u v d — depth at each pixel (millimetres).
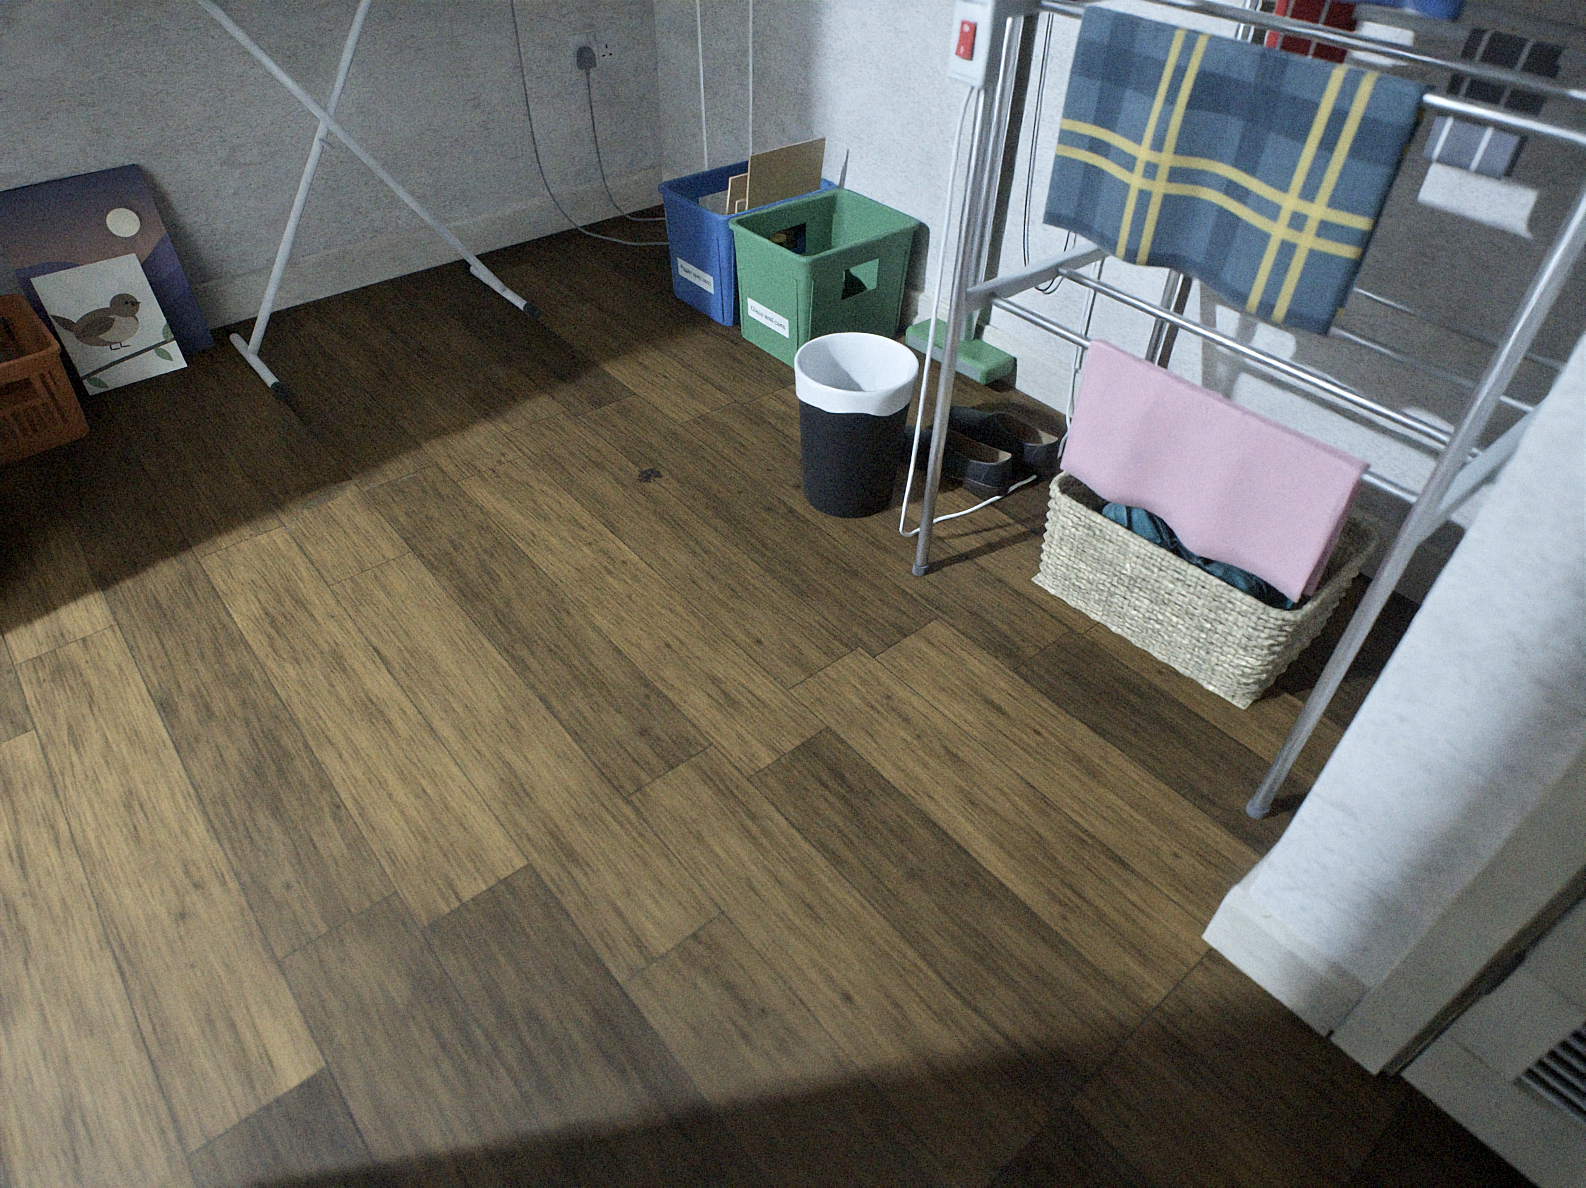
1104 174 1192
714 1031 1127
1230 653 1474
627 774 1396
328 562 1719
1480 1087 1013
